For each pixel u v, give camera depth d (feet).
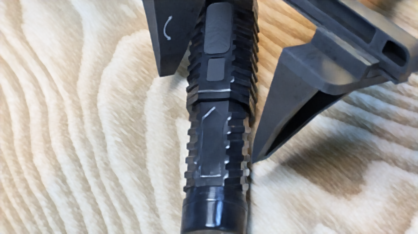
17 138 1.454
